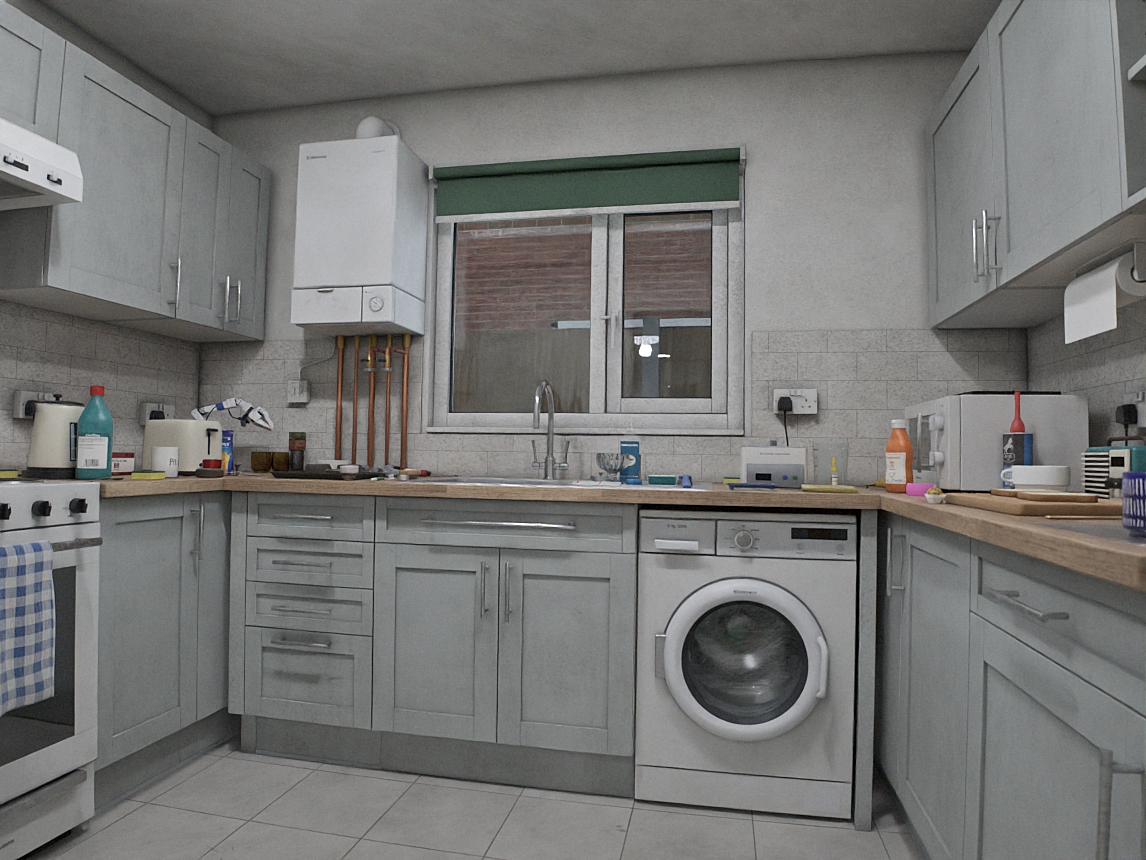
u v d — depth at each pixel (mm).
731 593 1934
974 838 1216
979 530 1139
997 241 1791
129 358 2596
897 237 2447
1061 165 1453
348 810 1939
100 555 1810
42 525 1615
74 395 2361
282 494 2234
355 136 2684
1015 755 1081
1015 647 1079
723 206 2546
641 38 2424
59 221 1943
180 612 2100
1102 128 1271
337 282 2535
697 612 1951
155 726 1989
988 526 1100
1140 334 1684
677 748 1993
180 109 2829
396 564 2149
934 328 2412
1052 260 1531
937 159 2309
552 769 2096
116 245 2154
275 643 2173
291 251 2913
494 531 2100
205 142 2522
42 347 2237
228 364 2942
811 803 1916
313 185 2570
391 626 2144
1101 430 1867
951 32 2318
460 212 2753
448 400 2820
